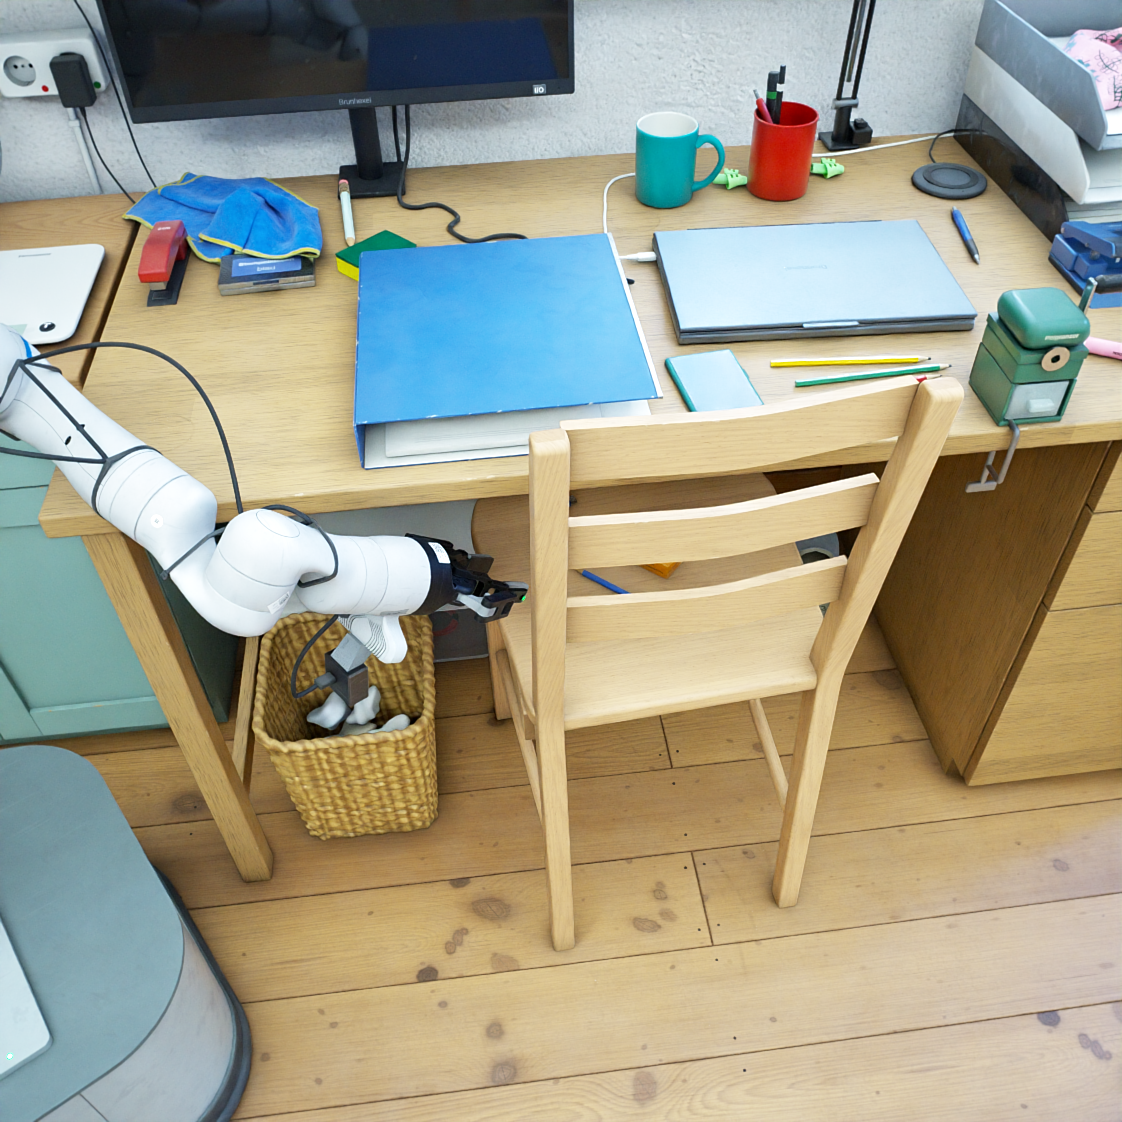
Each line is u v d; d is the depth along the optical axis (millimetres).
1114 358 1096
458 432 1007
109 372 1111
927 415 827
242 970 1403
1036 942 1409
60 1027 1058
